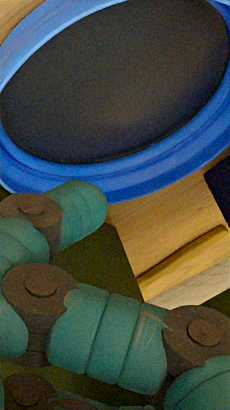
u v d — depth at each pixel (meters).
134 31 0.271
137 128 0.348
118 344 0.094
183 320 0.099
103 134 0.341
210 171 0.437
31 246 0.114
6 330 0.094
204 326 0.098
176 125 0.364
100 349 0.094
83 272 0.377
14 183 0.318
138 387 0.096
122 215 0.458
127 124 0.340
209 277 0.665
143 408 0.123
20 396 0.118
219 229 0.547
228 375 0.087
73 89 0.294
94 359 0.095
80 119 0.319
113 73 0.292
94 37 0.266
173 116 0.351
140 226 0.489
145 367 0.093
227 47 0.308
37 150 0.335
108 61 0.283
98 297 0.101
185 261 0.578
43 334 0.097
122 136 0.351
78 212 0.133
